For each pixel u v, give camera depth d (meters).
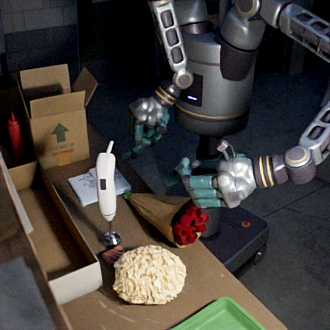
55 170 1.454
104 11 4.097
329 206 2.920
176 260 1.040
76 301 0.958
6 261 0.369
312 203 2.932
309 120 4.203
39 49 3.609
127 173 1.503
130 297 0.944
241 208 2.356
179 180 1.089
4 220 0.404
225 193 0.969
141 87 4.482
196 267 1.133
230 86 1.593
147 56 4.726
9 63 3.457
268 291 2.155
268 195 2.963
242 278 2.221
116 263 1.028
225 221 2.234
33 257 0.382
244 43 1.471
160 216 1.167
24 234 0.408
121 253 1.104
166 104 1.355
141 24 4.476
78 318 0.913
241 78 1.590
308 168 0.967
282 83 5.092
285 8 1.330
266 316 1.004
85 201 1.304
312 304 2.098
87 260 1.077
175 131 3.664
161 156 3.263
